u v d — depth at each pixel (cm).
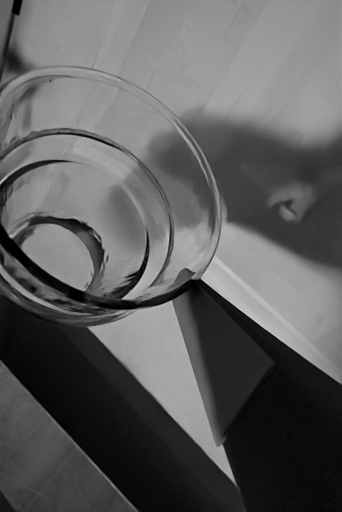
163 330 30.9
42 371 46.0
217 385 6.7
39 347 44.3
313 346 25.1
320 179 21.3
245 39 20.9
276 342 6.6
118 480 45.0
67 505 21.2
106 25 24.0
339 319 23.5
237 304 26.1
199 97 23.5
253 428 5.4
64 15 25.5
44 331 42.4
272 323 25.6
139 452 40.2
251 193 23.9
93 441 45.0
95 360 39.0
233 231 25.5
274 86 20.9
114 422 40.9
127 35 24.5
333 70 19.1
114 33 24.2
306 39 19.2
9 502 19.7
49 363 44.3
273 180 22.8
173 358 31.5
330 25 18.5
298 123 20.9
